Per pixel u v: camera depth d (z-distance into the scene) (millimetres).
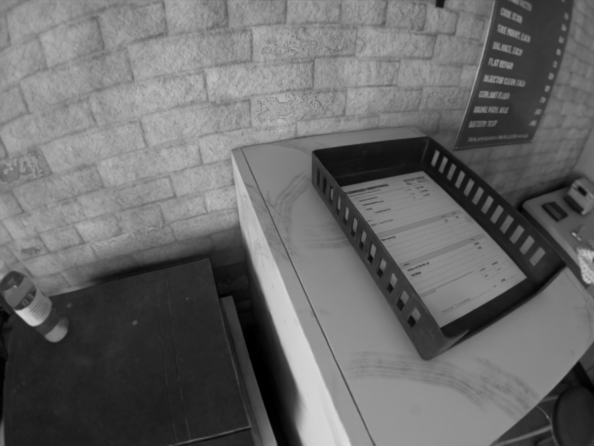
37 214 528
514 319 325
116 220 625
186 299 556
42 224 549
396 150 525
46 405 380
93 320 511
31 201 505
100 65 400
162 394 426
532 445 1118
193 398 426
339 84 579
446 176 510
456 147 816
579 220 1089
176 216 676
